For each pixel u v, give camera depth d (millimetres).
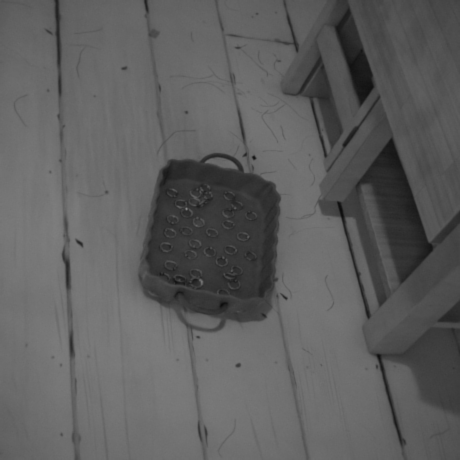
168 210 2017
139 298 1873
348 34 2216
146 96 2234
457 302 1917
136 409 1719
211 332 1869
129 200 2022
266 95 2350
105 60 2274
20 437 1625
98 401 1709
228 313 1908
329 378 1875
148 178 2075
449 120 1527
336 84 2091
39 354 1736
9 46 2216
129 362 1777
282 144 2256
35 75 2179
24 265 1848
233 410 1772
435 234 1534
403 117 1665
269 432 1764
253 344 1878
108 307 1840
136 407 1722
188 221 2013
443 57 1561
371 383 1895
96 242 1930
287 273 2014
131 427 1694
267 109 2319
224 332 1877
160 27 2405
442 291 1747
